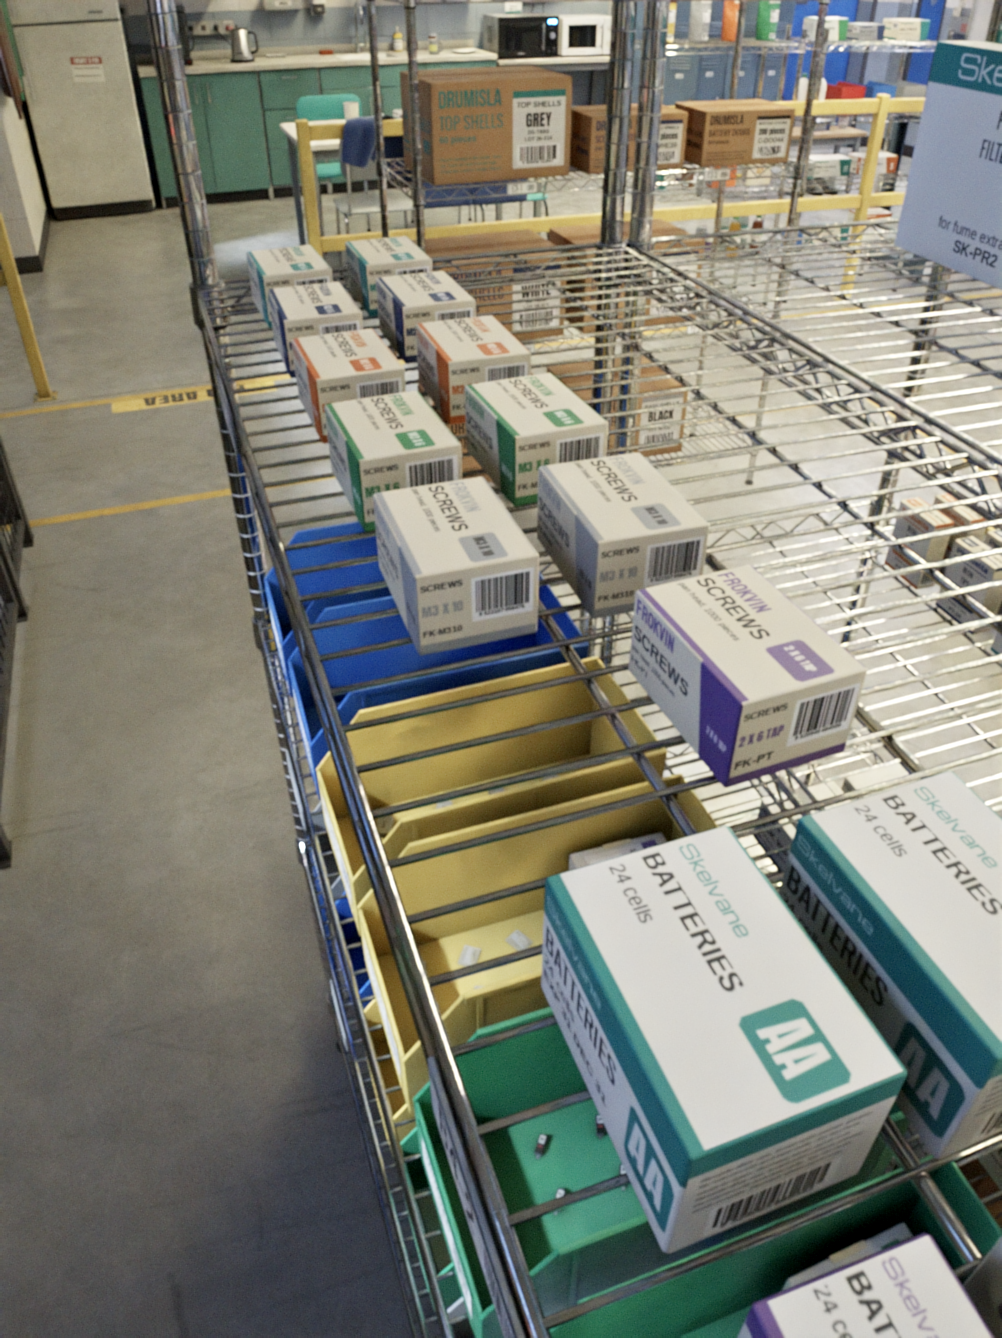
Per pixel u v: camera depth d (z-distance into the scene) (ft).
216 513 11.063
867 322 2.808
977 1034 0.801
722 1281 1.762
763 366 2.774
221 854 7.026
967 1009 0.818
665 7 3.026
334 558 3.735
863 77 28.836
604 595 1.566
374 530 1.828
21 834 7.167
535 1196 2.108
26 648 9.014
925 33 15.657
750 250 3.425
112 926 6.512
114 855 7.012
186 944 6.401
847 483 11.666
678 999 0.828
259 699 8.425
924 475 2.241
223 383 2.431
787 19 25.729
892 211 23.113
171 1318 4.634
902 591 9.785
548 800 2.618
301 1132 5.396
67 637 9.153
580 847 2.626
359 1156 5.290
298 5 22.831
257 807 7.401
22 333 13.181
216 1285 4.758
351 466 1.792
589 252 3.386
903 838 0.973
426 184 13.772
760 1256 1.749
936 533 1.824
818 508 11.163
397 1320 4.642
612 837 2.648
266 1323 4.625
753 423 13.049
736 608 1.357
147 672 8.725
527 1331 0.788
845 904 0.946
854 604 5.007
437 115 8.203
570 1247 1.660
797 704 1.234
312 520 1.863
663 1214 0.804
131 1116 5.457
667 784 2.594
